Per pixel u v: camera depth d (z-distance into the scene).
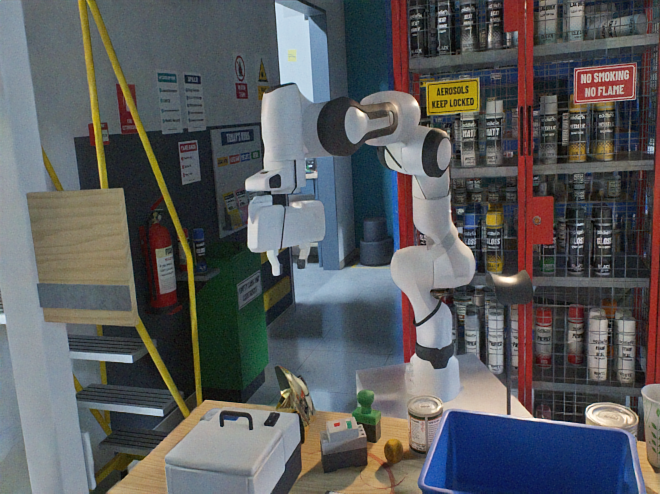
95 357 2.093
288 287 4.843
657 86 1.921
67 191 0.775
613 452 0.903
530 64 2.020
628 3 3.767
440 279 1.636
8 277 0.825
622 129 3.758
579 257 2.157
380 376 1.881
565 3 1.969
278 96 1.113
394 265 1.660
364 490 1.023
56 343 0.852
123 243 0.760
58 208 0.784
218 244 3.629
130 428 2.653
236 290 3.318
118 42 2.825
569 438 0.926
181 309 3.352
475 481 0.996
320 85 6.017
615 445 0.900
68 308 0.806
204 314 3.393
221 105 3.807
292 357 4.108
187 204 3.414
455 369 1.717
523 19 2.002
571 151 2.107
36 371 0.840
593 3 5.612
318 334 4.504
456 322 2.450
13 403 2.236
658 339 2.044
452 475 1.003
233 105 3.967
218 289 3.332
